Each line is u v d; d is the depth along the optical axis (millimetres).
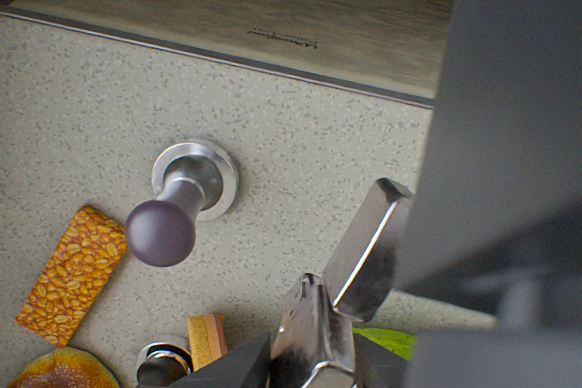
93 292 480
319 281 221
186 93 425
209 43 446
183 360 499
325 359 174
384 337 435
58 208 471
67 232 462
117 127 440
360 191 439
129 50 418
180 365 488
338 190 441
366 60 485
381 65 480
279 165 438
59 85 433
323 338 181
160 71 421
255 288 480
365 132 422
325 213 449
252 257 470
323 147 429
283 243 462
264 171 441
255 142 433
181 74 420
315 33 540
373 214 183
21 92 438
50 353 518
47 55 425
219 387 160
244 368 173
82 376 505
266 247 465
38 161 457
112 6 485
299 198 446
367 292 180
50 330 499
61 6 454
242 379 165
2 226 483
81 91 433
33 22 419
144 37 429
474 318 469
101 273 473
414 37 614
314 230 455
